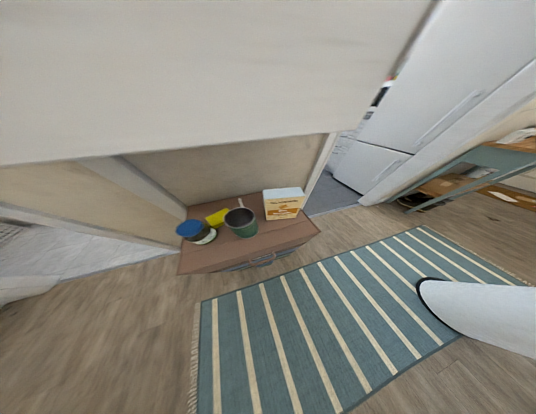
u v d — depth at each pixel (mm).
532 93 464
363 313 651
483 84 585
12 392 501
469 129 603
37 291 741
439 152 712
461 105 629
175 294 742
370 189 1276
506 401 456
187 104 98
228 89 97
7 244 1054
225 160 335
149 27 67
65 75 72
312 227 340
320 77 107
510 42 508
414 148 873
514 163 657
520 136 625
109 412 462
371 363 529
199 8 66
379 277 778
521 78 470
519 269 791
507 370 507
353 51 99
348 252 909
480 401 458
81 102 82
